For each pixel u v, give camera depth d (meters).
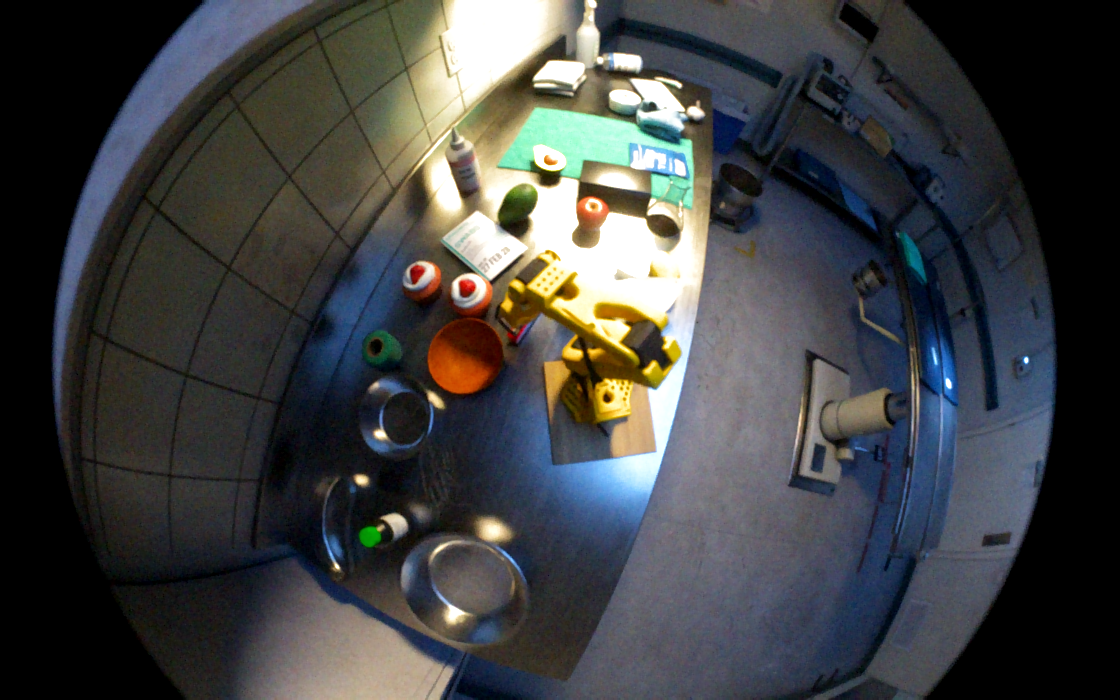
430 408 0.450
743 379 1.439
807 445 1.278
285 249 0.328
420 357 0.520
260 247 0.281
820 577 1.095
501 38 0.523
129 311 0.091
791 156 1.669
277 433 0.384
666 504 1.283
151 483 0.122
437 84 0.452
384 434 0.481
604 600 0.408
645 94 0.753
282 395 0.400
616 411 0.417
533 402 0.500
